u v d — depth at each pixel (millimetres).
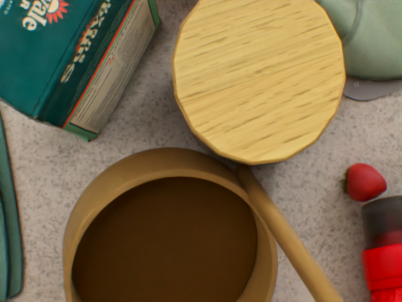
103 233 413
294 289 458
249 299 437
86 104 368
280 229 344
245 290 446
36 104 286
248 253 439
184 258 430
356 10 450
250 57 352
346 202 460
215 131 350
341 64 352
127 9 346
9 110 462
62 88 310
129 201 410
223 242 432
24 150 461
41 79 286
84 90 347
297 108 351
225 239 432
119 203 409
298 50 352
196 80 351
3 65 286
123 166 394
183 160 391
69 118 349
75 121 367
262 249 428
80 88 338
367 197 441
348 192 447
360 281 459
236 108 351
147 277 429
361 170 440
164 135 462
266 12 352
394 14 452
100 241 414
